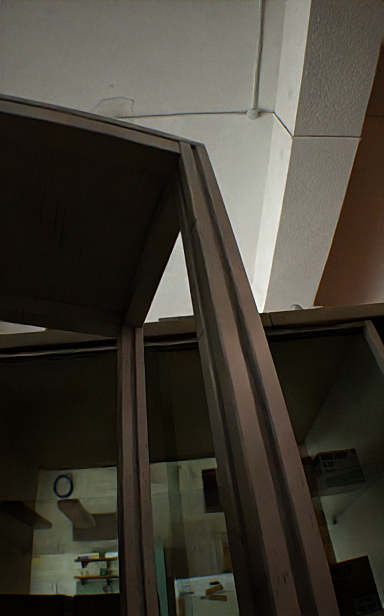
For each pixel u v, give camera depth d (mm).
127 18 2211
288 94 2439
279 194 2896
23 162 507
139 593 435
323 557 193
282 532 197
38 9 2089
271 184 3066
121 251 640
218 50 2419
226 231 387
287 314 835
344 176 2729
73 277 668
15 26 2141
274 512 204
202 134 2861
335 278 4134
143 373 659
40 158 507
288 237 3100
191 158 483
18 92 2461
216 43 2383
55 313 683
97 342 794
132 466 543
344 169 2687
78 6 2115
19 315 667
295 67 2248
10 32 2162
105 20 2203
